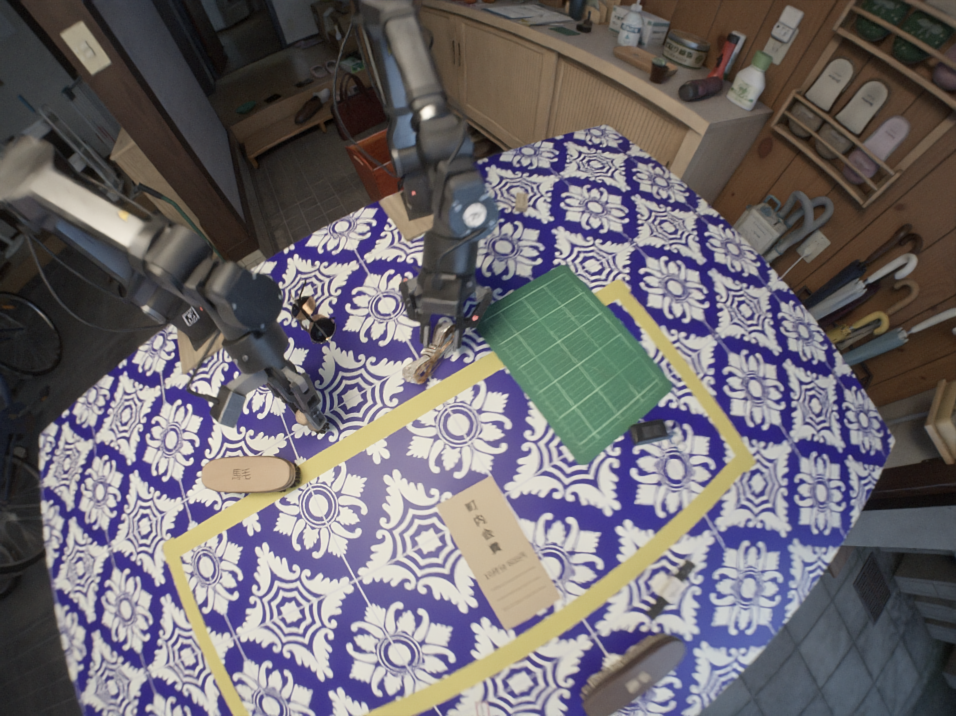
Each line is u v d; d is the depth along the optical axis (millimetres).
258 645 375
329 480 470
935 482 387
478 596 408
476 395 512
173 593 395
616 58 747
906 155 428
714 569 399
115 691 314
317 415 438
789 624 893
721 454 463
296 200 1783
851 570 930
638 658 338
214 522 443
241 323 282
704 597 385
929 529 383
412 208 630
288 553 429
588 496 453
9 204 165
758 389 499
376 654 378
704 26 686
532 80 1051
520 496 457
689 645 360
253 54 2566
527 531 439
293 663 367
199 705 326
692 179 835
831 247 758
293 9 2174
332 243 635
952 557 678
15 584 891
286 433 496
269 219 1737
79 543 412
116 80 505
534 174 697
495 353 533
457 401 509
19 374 1103
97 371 1414
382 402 512
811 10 423
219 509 451
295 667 365
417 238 629
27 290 1723
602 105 906
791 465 446
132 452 484
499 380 520
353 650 379
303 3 2169
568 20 872
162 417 509
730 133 699
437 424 497
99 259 320
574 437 482
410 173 550
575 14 882
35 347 1524
